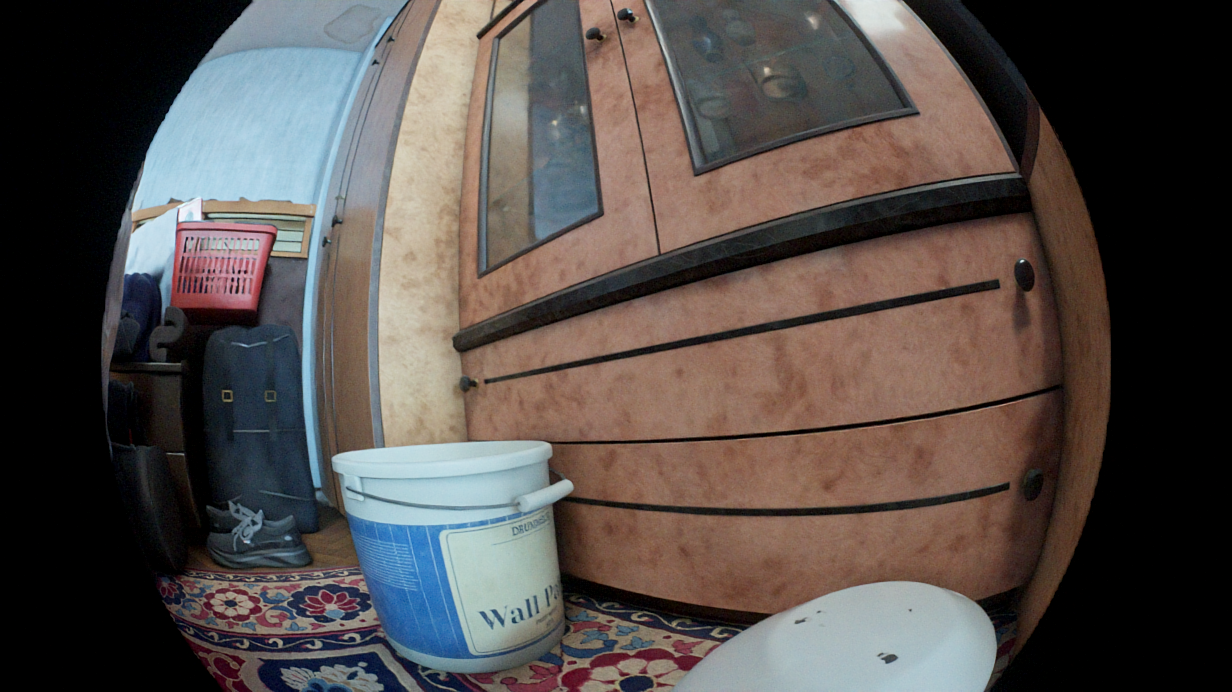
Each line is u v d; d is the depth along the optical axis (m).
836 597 0.209
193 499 0.486
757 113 0.772
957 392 0.256
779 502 0.374
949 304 0.261
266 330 0.835
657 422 0.475
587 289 0.527
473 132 0.792
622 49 0.512
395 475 0.354
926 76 0.226
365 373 0.648
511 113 0.902
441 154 0.772
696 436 0.441
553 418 0.590
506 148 0.882
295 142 1.452
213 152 1.002
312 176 1.565
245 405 0.742
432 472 0.363
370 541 0.362
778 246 0.366
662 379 0.471
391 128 0.684
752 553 0.388
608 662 0.385
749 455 0.399
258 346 0.797
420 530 0.358
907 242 0.287
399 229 0.696
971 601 0.135
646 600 0.545
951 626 0.111
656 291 0.484
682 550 0.446
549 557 0.455
